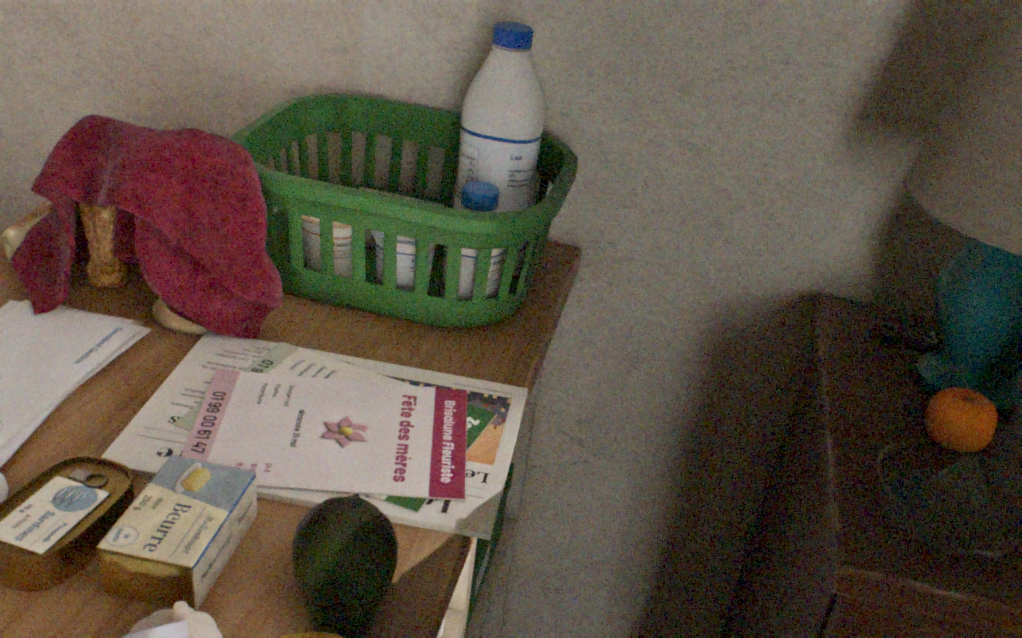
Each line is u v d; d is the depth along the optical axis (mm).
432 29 1080
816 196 1101
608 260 1182
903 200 1087
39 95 1199
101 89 1182
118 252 875
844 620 798
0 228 1306
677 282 1182
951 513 824
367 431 803
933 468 876
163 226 830
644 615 1458
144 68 1159
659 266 1175
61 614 617
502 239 912
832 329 1070
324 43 1108
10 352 824
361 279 948
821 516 920
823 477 873
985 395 957
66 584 637
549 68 1080
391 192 1142
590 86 1082
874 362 1022
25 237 919
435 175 1165
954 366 965
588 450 1326
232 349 877
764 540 1219
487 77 971
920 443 906
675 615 1448
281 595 656
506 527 1364
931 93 1026
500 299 958
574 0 1040
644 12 1034
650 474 1329
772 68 1040
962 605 745
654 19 1036
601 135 1107
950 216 846
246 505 685
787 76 1042
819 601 854
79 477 683
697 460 1305
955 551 783
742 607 1279
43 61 1176
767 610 1095
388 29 1088
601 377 1266
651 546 1391
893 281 1136
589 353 1251
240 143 941
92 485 677
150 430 768
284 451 766
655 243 1161
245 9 1103
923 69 1016
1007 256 895
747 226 1132
